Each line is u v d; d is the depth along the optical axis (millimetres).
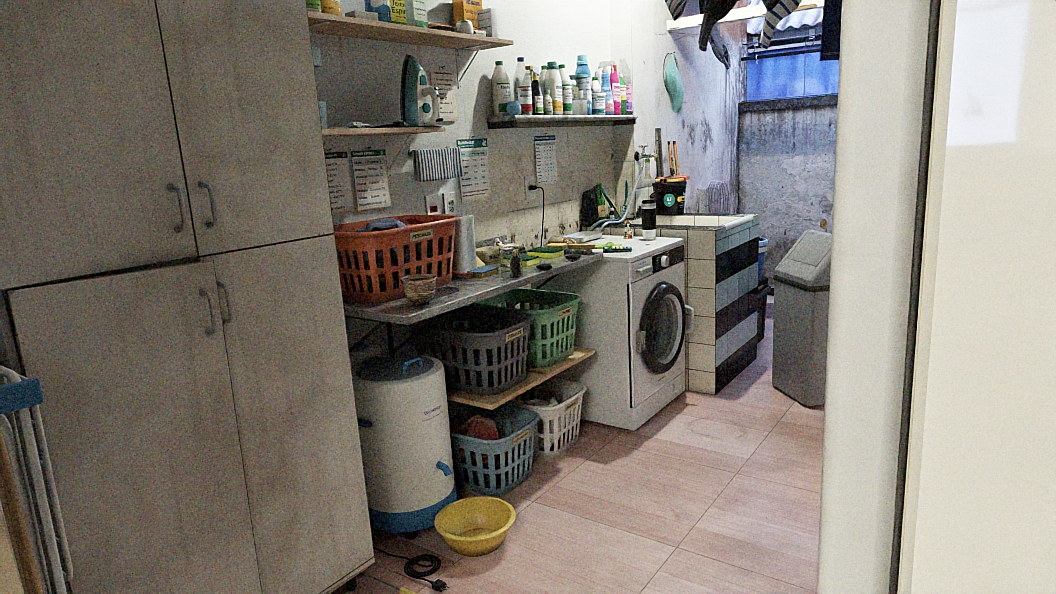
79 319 1395
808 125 5217
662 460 2903
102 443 1452
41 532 1451
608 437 3158
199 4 1550
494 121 3072
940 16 51
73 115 1364
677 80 4365
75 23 1354
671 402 3527
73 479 1417
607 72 3660
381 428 2311
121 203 1451
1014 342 51
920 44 55
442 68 2829
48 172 1338
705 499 2575
